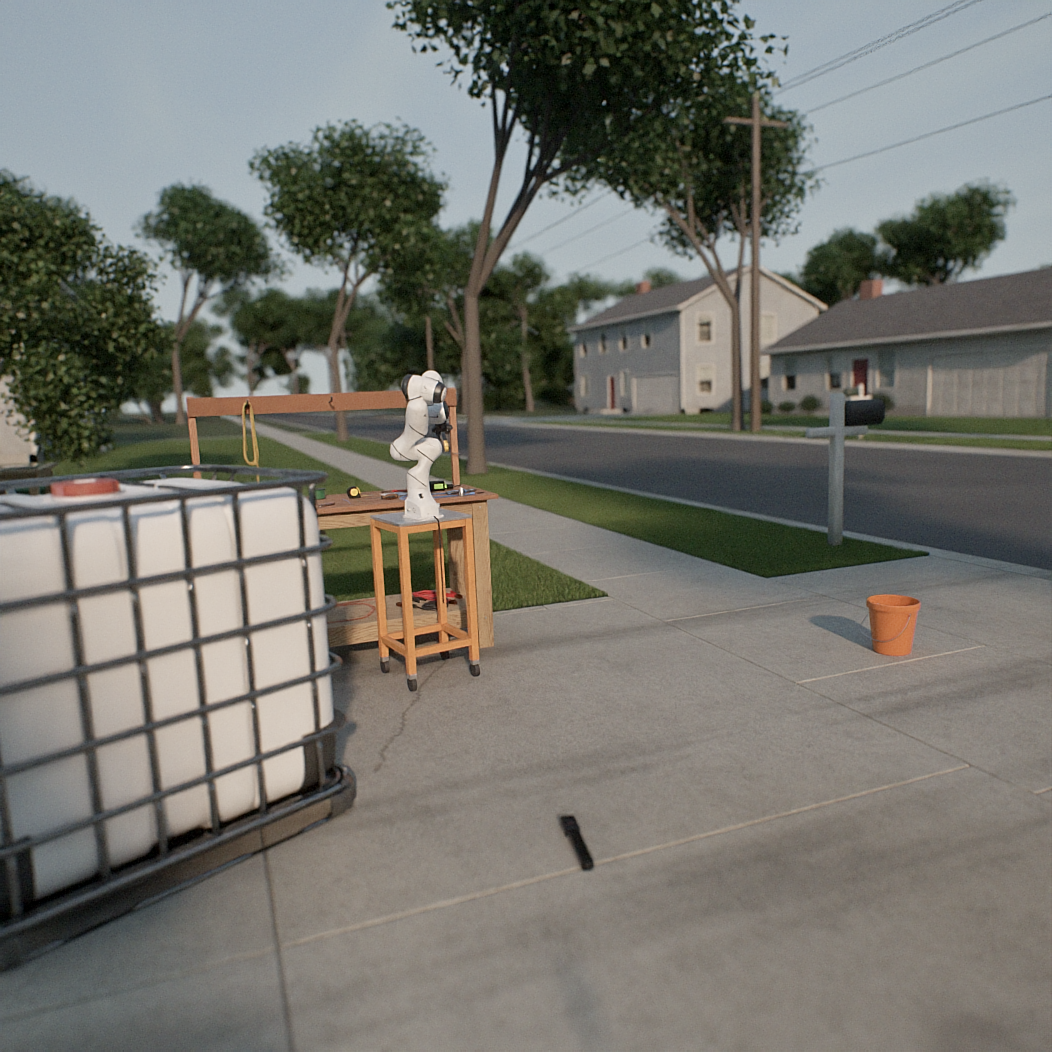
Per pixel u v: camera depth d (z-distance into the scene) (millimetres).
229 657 2567
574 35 10872
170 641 2428
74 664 2233
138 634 2337
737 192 25753
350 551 7878
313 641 2757
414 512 4137
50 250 12978
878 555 6787
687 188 26005
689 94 12318
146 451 27504
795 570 6310
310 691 2790
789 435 22306
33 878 2207
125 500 2270
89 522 2284
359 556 7570
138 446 31182
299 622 2739
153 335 14201
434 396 3956
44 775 2208
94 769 2277
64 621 2215
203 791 2550
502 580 6430
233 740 2598
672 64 11766
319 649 2814
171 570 2421
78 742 2264
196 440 4597
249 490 2544
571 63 11942
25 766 2141
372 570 7059
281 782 2741
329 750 2874
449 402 5072
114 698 2324
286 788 2771
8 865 2144
